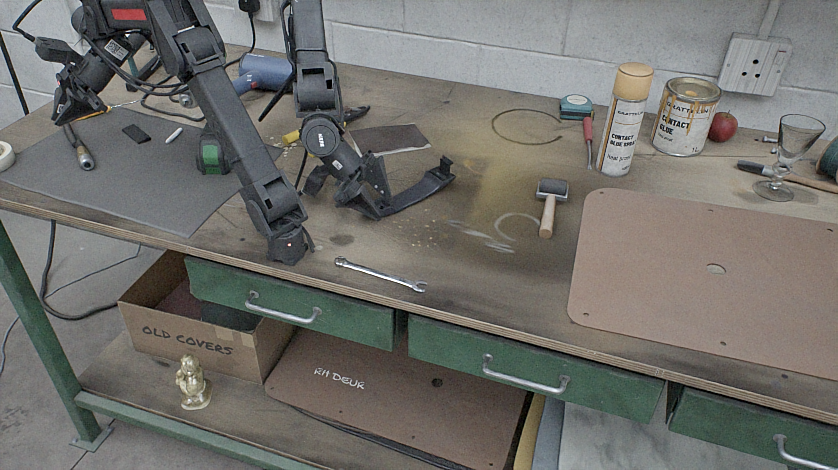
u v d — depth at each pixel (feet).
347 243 3.848
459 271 3.668
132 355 6.156
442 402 5.621
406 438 5.364
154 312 5.717
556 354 3.520
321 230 3.941
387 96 5.306
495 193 4.263
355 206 3.843
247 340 5.556
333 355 6.007
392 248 3.818
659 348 3.247
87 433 6.082
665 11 4.707
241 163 3.443
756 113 4.918
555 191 4.159
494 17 5.136
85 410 5.971
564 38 5.062
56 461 6.041
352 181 3.770
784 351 3.231
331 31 5.700
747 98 4.876
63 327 7.311
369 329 3.886
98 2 3.707
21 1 6.676
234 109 3.431
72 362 6.929
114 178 4.331
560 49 5.112
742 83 4.687
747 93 4.718
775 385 3.083
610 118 4.220
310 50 3.697
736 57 4.599
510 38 5.192
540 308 3.450
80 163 4.353
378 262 3.720
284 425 5.575
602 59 5.052
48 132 4.782
